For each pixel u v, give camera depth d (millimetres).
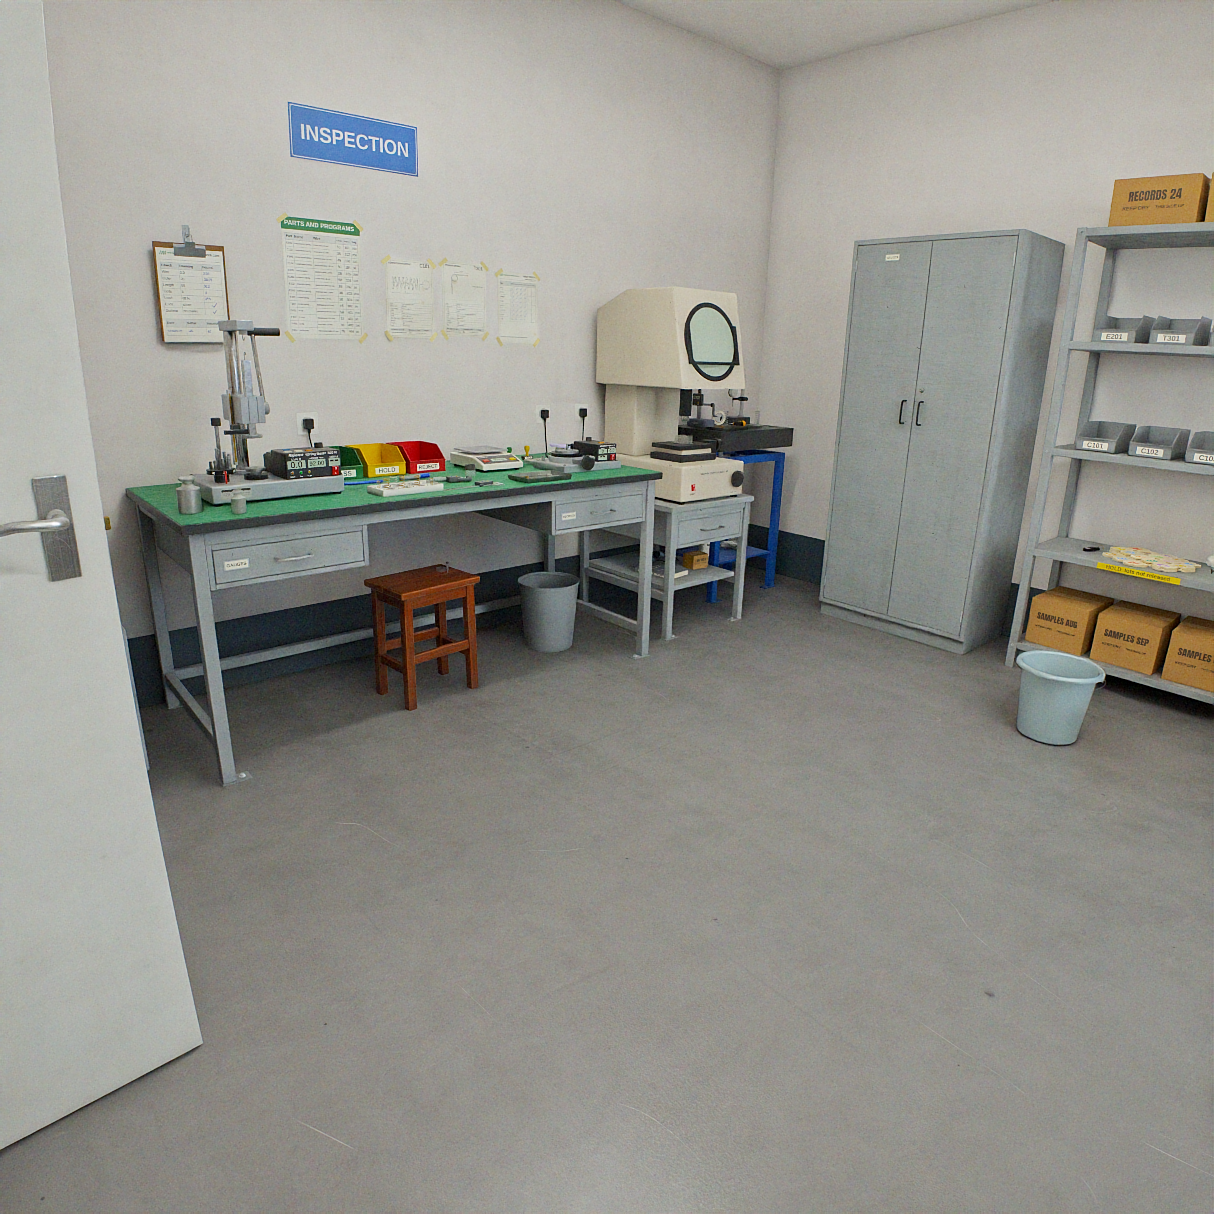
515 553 3737
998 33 3296
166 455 2636
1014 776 2486
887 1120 1319
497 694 2997
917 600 3629
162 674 2738
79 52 2185
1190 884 1951
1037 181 3310
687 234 3972
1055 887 1944
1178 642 2927
